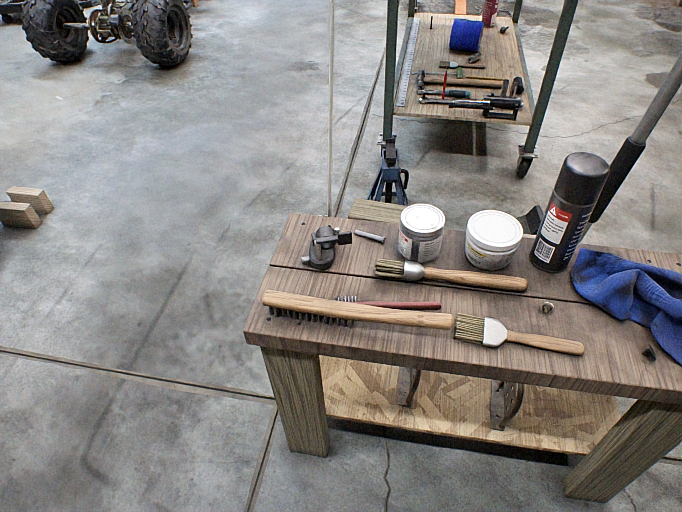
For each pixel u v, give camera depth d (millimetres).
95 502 1014
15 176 1887
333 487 1029
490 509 988
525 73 1899
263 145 1987
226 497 1019
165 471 1060
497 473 1040
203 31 2924
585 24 2875
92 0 3447
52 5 2402
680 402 649
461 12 2599
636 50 2596
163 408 1168
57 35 2465
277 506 1004
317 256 787
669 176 1778
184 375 1232
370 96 2262
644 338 691
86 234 1627
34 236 1628
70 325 1354
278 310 739
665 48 2615
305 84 2369
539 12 3030
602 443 850
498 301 747
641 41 2685
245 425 1134
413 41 2105
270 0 3303
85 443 1108
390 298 757
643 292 709
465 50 2017
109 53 2736
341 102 2229
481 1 3192
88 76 2524
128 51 2745
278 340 720
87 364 1260
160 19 2290
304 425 961
